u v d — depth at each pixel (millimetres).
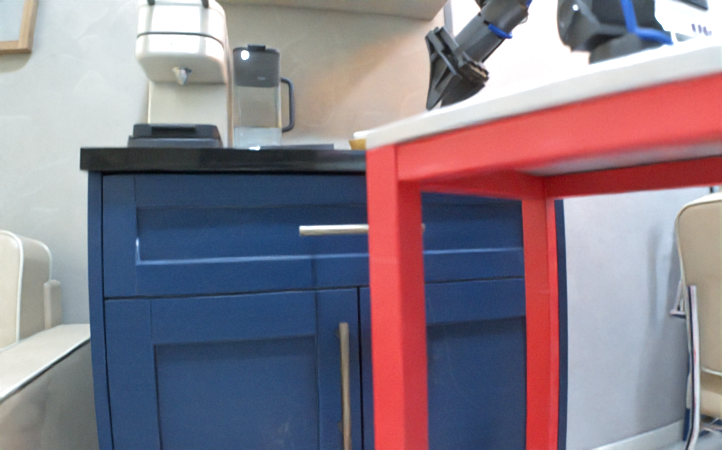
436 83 636
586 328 1160
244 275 523
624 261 1204
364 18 1054
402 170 309
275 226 541
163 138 551
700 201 683
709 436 1212
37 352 609
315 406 541
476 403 593
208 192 518
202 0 555
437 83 634
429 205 591
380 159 324
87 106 895
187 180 513
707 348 712
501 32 570
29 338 698
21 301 687
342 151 547
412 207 324
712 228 669
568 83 216
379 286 324
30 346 640
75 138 886
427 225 589
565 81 218
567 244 1157
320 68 1021
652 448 1194
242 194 528
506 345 608
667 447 1210
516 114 244
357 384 548
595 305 1171
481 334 600
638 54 298
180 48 566
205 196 517
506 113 245
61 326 794
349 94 1034
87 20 901
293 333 533
